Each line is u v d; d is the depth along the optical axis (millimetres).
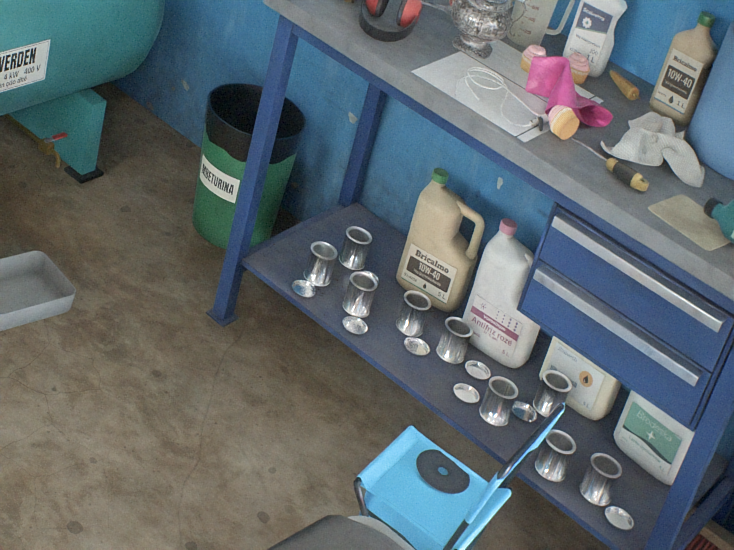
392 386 3818
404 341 3640
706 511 3427
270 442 3506
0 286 3739
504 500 3005
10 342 3571
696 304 2897
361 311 3683
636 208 2956
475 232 3727
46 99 4047
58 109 4261
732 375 2909
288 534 3262
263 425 3552
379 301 3777
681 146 3137
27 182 4183
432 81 3214
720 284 2835
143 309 3819
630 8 3511
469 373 3598
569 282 3105
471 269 3774
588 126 3227
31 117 4353
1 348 3543
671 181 3101
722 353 2917
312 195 4335
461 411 3474
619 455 3491
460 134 3206
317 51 4188
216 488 3326
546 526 3512
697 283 2915
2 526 3067
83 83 4100
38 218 4046
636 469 3463
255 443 3489
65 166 4307
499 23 3333
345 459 3525
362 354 3577
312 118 4262
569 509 3276
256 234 4150
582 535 3520
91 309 3763
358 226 4064
